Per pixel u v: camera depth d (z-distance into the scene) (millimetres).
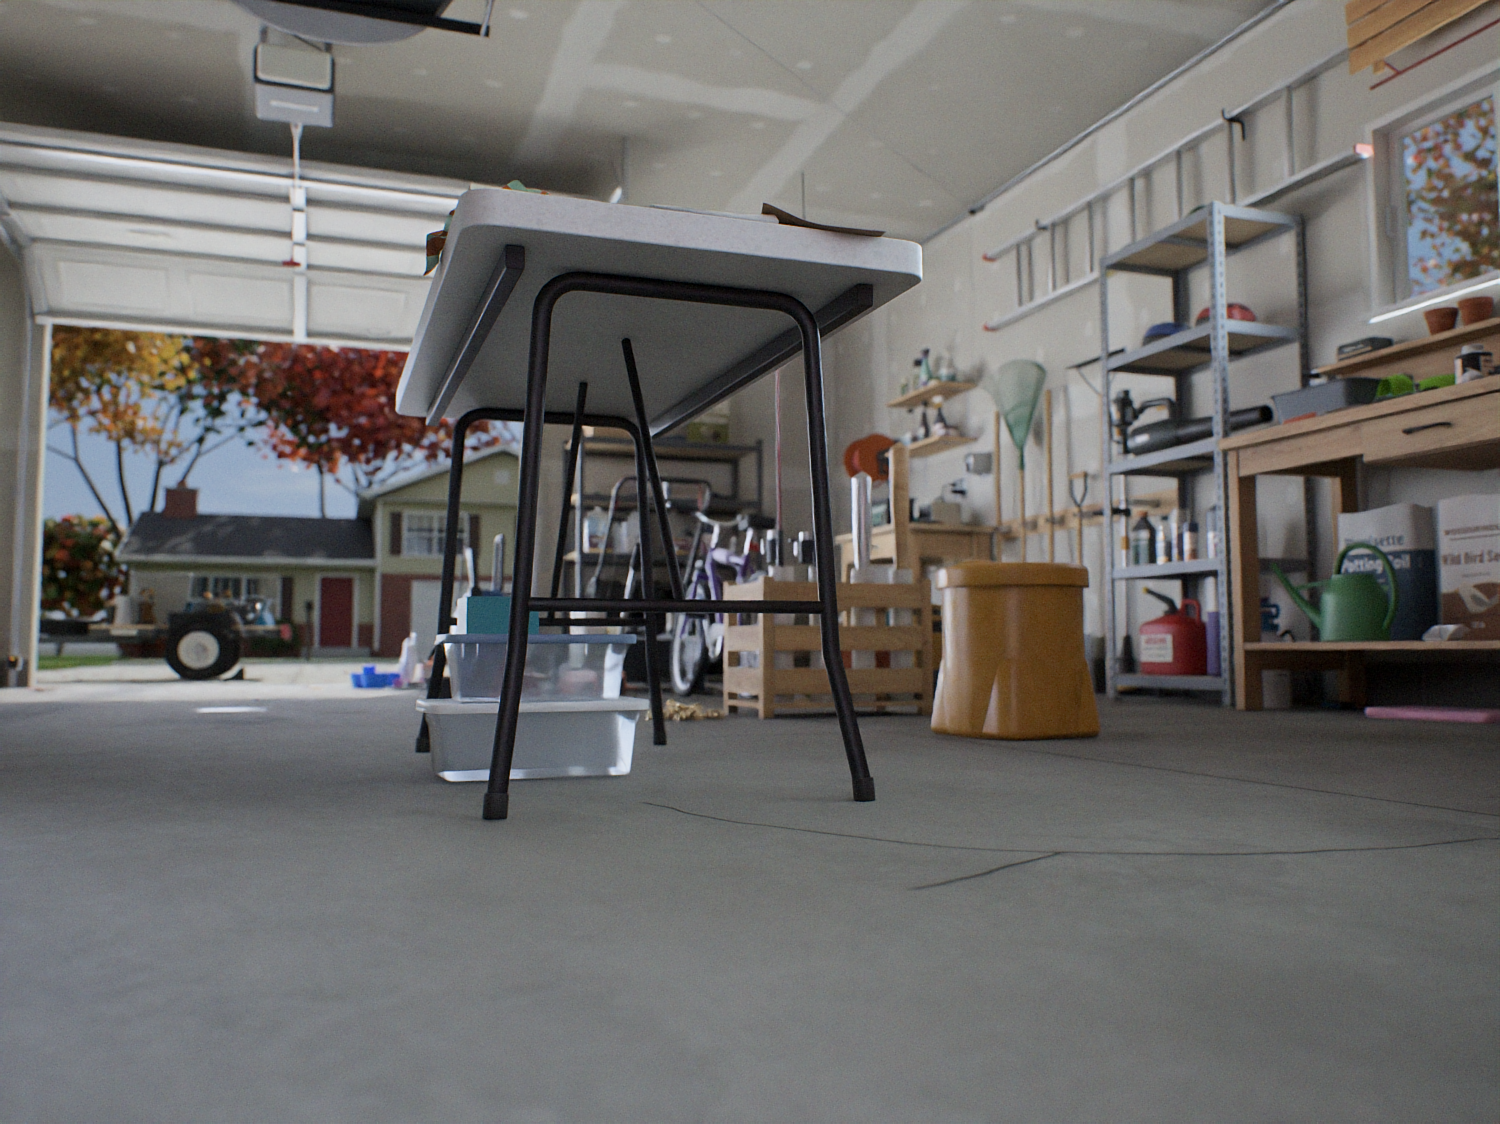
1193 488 4986
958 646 2784
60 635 8307
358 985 730
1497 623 3452
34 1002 696
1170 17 4674
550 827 1380
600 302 1717
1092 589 5617
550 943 834
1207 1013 670
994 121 5592
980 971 758
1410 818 1437
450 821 1431
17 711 4090
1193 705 4329
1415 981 733
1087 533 5664
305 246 6496
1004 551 6343
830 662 1648
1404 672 3998
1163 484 5163
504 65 5046
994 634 2721
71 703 4713
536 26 4731
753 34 4796
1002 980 738
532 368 1539
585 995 708
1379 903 958
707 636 4700
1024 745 2543
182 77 5144
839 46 4893
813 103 5402
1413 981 733
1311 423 3663
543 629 7755
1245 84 4758
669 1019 661
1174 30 4772
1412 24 3887
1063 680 2718
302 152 5920
